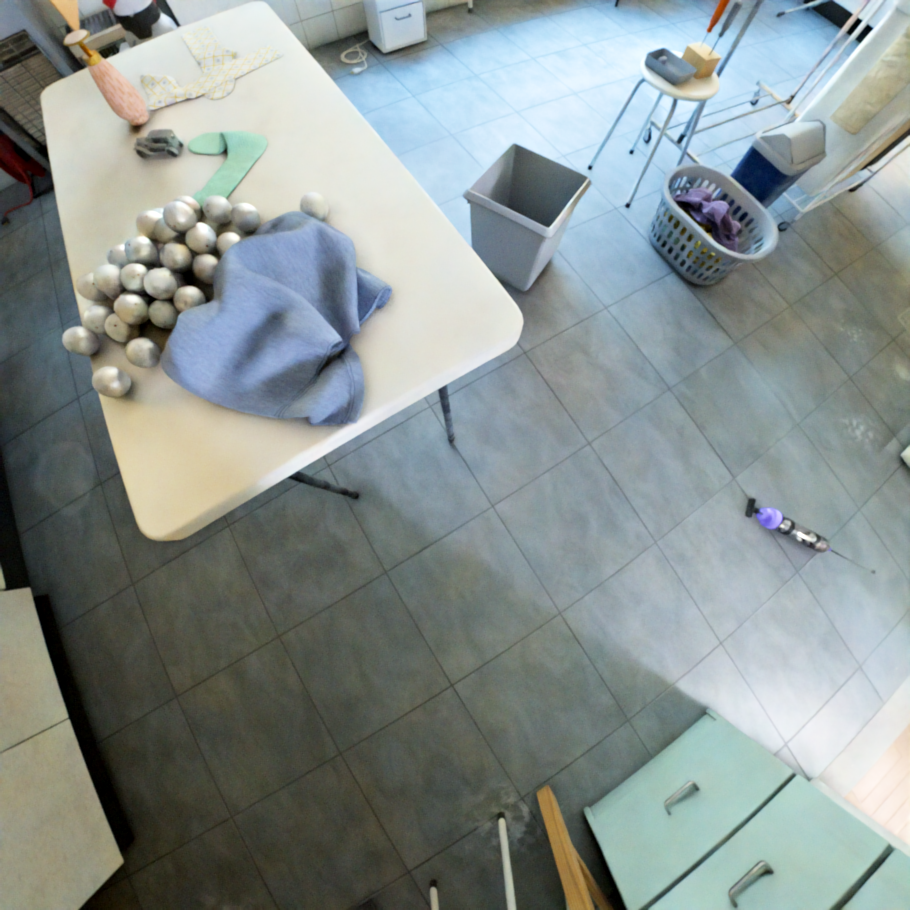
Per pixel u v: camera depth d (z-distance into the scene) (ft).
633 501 3.750
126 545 3.484
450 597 3.470
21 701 2.491
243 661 3.246
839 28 6.790
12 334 4.115
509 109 5.329
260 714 3.126
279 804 2.922
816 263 4.710
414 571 3.525
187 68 2.013
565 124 5.267
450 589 3.490
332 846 2.845
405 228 1.646
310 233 1.404
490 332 1.509
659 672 3.313
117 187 1.719
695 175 4.171
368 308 1.493
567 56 5.824
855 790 3.005
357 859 2.823
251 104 1.900
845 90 3.395
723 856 1.986
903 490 3.846
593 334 4.249
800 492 3.812
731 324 4.361
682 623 3.437
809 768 3.067
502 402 3.997
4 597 2.773
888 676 3.296
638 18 6.339
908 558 3.631
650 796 2.676
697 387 4.112
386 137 5.085
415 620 3.406
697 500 3.766
